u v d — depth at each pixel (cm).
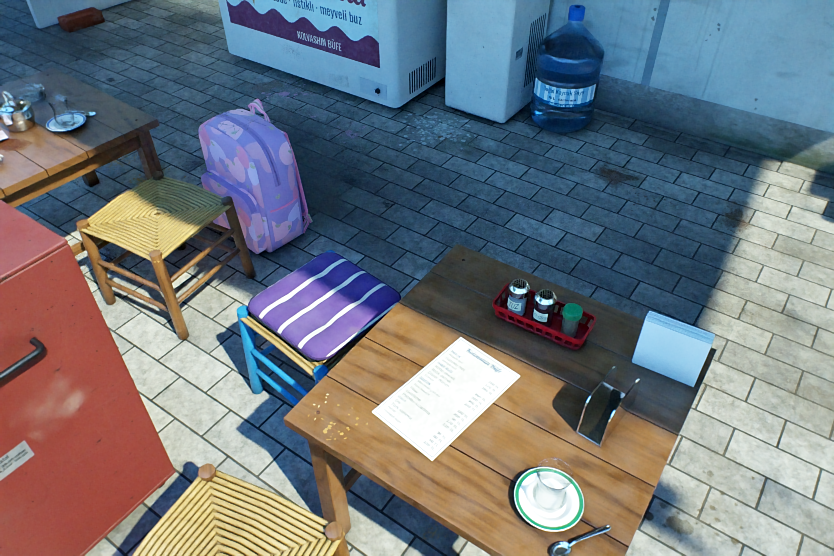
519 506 102.8
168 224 184.0
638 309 199.0
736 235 225.3
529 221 232.5
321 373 142.0
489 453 111.5
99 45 351.9
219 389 177.8
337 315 151.0
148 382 179.9
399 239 225.6
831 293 203.4
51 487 126.0
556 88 263.2
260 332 152.5
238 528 117.0
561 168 258.0
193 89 312.4
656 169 256.6
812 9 227.0
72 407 122.7
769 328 192.6
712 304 200.3
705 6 245.8
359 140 275.7
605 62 280.3
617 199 241.9
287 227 215.2
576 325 128.3
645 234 226.3
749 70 249.2
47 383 116.1
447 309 137.6
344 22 276.8
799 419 168.8
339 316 150.7
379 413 117.8
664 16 256.0
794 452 161.6
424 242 224.2
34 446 119.1
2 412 111.0
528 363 126.5
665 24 257.6
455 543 145.1
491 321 134.8
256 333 164.8
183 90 311.7
